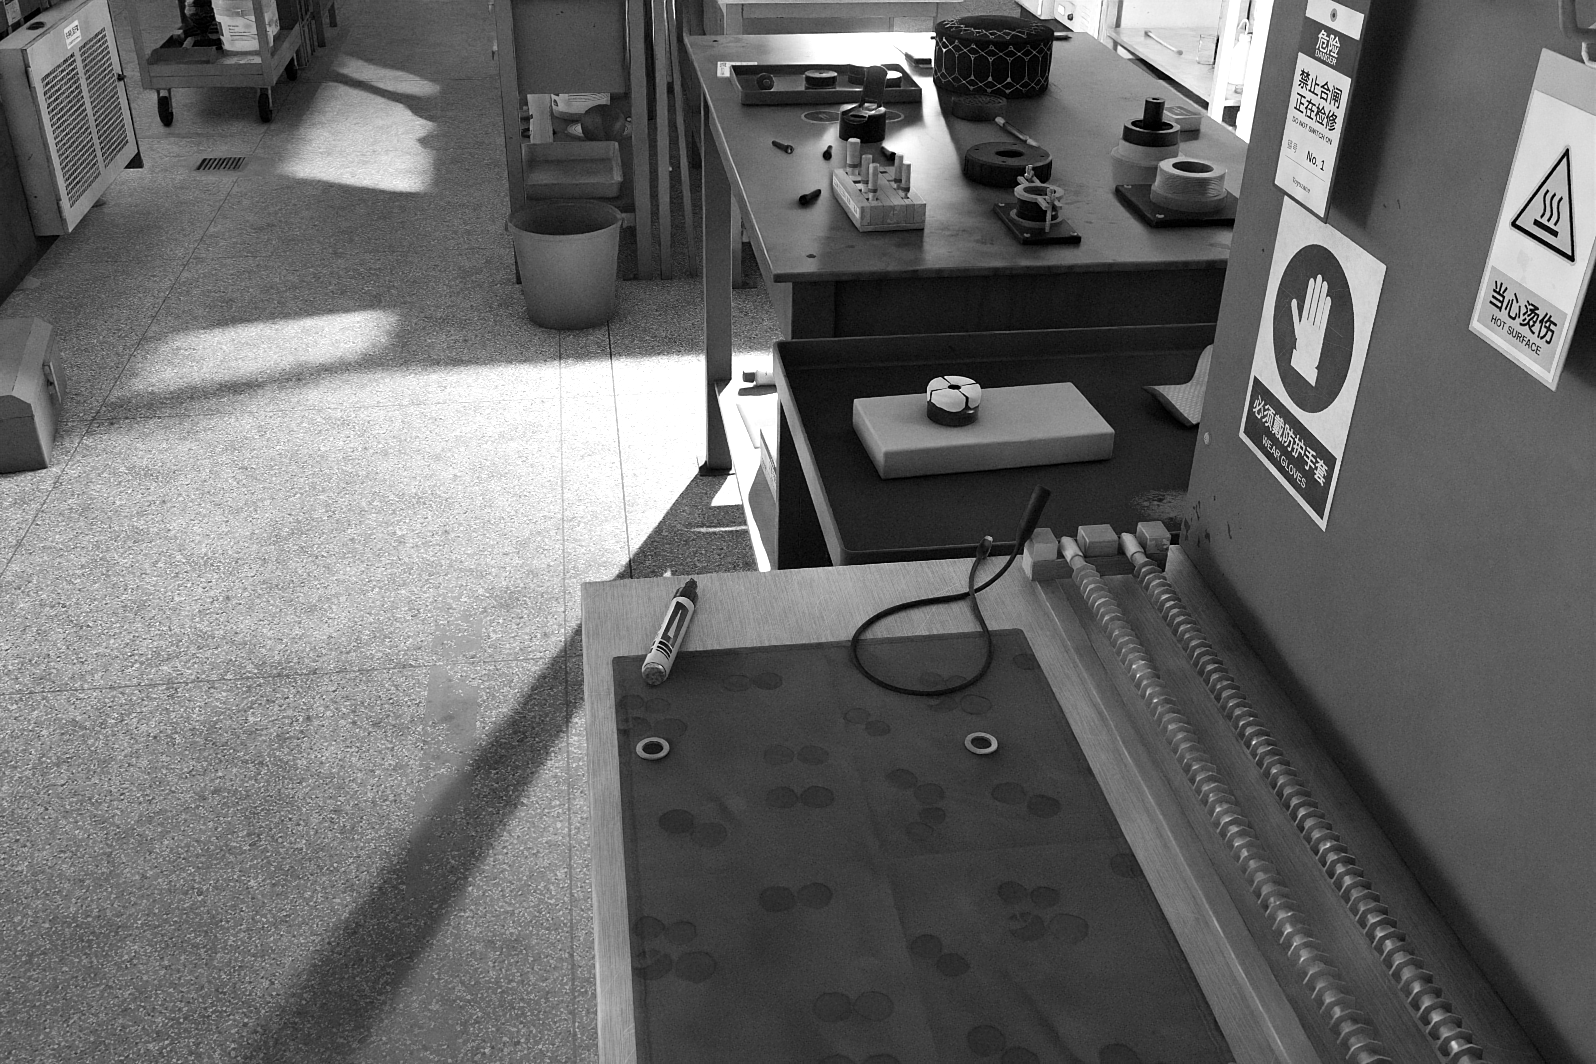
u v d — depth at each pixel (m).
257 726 2.245
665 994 0.726
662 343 3.542
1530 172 0.633
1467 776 0.752
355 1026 1.756
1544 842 0.691
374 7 6.908
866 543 1.265
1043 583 1.046
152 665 2.374
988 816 0.843
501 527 2.776
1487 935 0.742
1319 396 0.882
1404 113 0.773
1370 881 0.752
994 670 0.967
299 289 3.798
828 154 1.959
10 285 3.545
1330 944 0.764
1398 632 0.810
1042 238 1.689
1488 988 0.740
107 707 2.276
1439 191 0.746
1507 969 0.726
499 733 2.244
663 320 3.666
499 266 3.970
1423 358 0.770
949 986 0.733
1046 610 1.026
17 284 3.590
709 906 0.777
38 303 3.686
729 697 0.936
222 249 4.045
